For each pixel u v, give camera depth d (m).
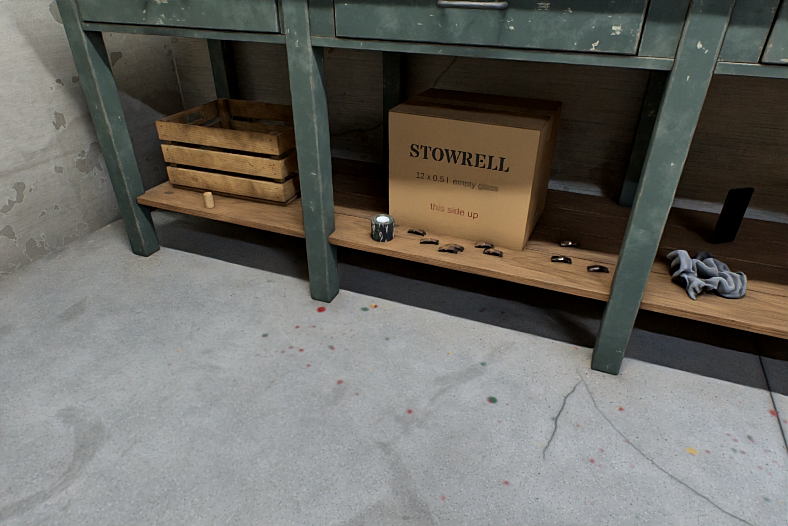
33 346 1.238
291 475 0.934
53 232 1.616
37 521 0.856
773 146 1.334
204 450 0.980
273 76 1.796
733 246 1.267
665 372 1.169
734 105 1.323
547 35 0.878
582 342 1.259
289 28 1.050
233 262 1.580
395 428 1.027
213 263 1.575
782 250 1.250
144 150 1.879
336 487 0.913
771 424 1.040
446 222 1.293
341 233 1.318
